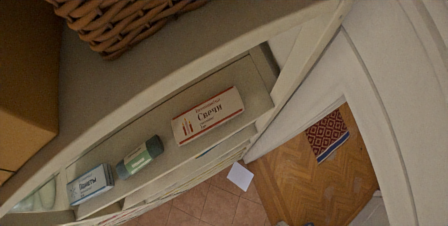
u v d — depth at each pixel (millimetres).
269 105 507
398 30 144
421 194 149
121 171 424
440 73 96
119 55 139
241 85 523
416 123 150
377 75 202
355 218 2028
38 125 99
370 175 2195
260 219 2134
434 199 123
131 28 124
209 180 2268
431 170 130
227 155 1065
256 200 2196
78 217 424
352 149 2310
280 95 446
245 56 553
